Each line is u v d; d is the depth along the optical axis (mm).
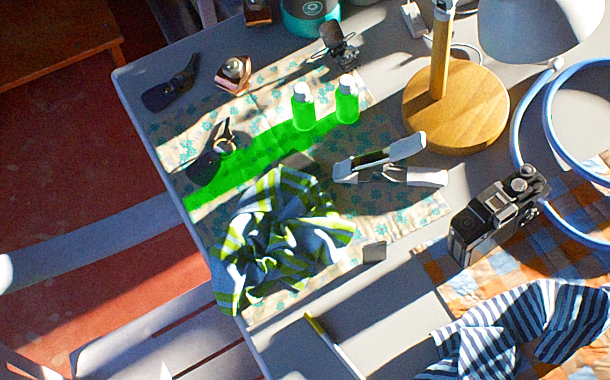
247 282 1280
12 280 1362
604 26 1457
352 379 1219
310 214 1315
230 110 1425
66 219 2181
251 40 1485
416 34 1458
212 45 1486
